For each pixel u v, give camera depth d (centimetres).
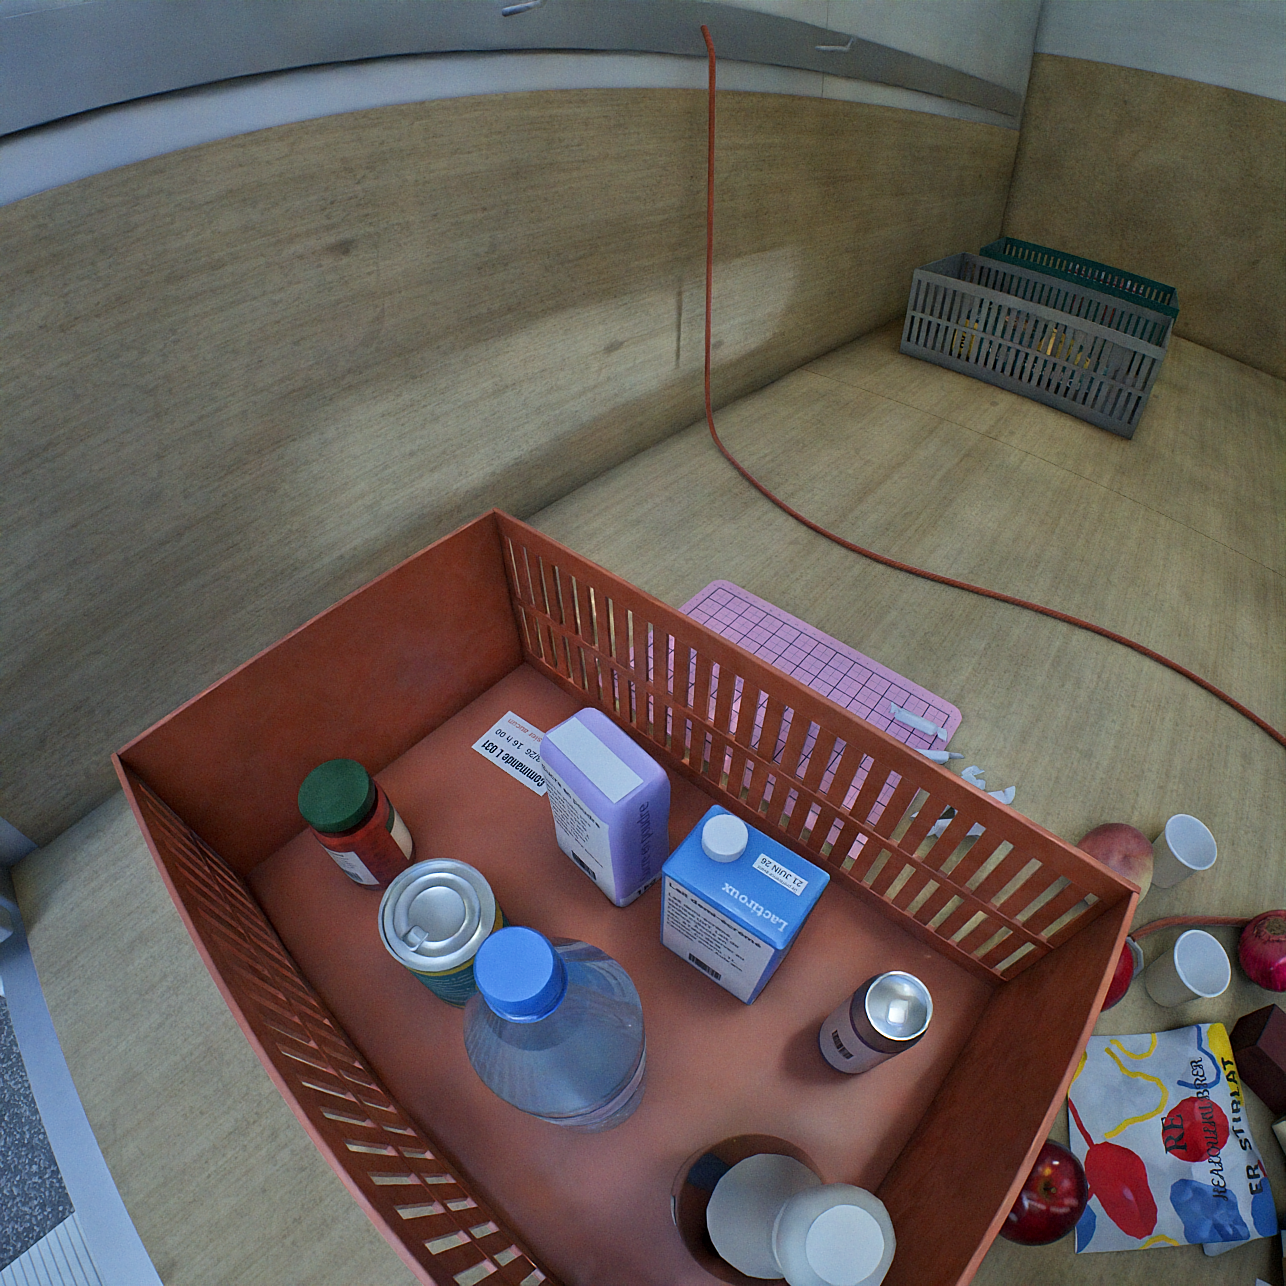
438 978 40.7
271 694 49.5
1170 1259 29.2
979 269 151.6
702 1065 44.1
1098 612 79.6
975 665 73.5
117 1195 35.3
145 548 54.8
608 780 43.7
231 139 42.3
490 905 43.2
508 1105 42.1
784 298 120.0
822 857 53.8
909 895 47.8
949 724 67.1
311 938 51.3
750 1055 44.5
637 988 48.8
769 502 98.5
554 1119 27.3
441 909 42.9
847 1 87.3
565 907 54.0
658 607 50.1
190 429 53.3
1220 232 153.6
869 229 132.2
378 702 59.7
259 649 71.0
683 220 89.0
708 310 98.2
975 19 122.0
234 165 43.8
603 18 60.1
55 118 31.3
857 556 88.7
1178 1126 35.1
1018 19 140.1
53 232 35.7
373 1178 38.0
